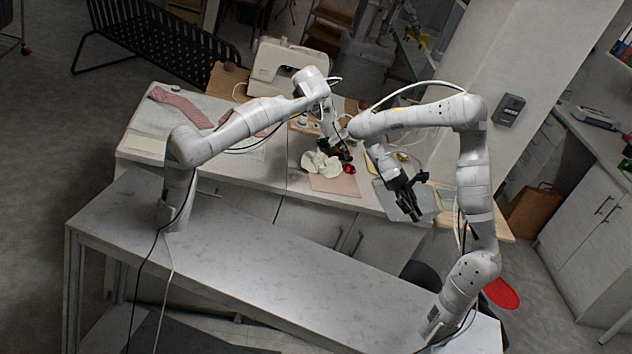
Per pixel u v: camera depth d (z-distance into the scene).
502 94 2.000
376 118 1.362
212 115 1.983
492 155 2.182
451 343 1.421
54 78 3.349
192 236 1.430
